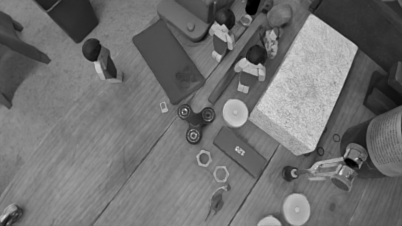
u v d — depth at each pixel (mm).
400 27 409
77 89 1381
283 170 372
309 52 372
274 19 424
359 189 365
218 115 404
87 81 1398
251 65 323
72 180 366
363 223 348
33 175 367
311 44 377
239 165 374
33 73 1415
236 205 359
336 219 351
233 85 422
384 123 282
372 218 350
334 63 367
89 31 1490
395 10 433
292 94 349
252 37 437
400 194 360
